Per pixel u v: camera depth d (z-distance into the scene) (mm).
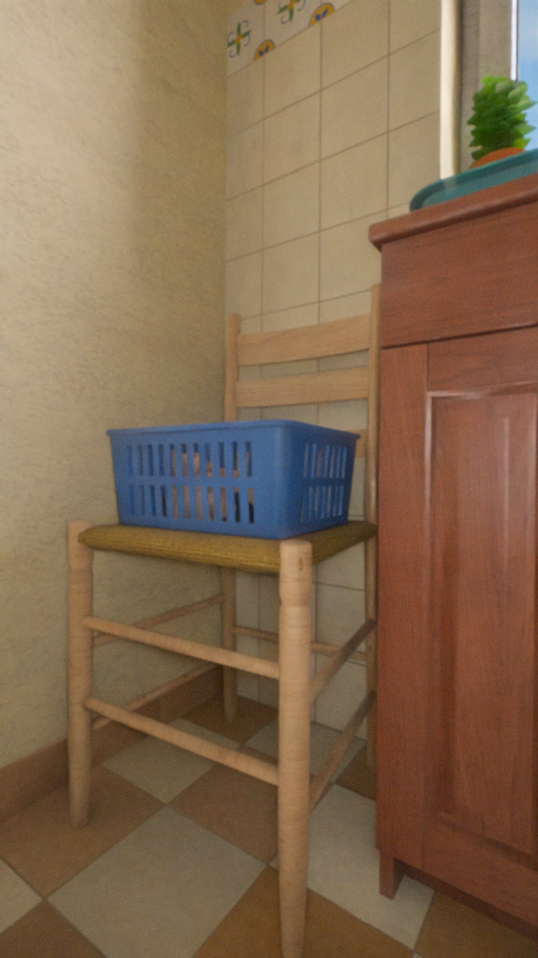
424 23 855
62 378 777
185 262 1012
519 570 483
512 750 485
